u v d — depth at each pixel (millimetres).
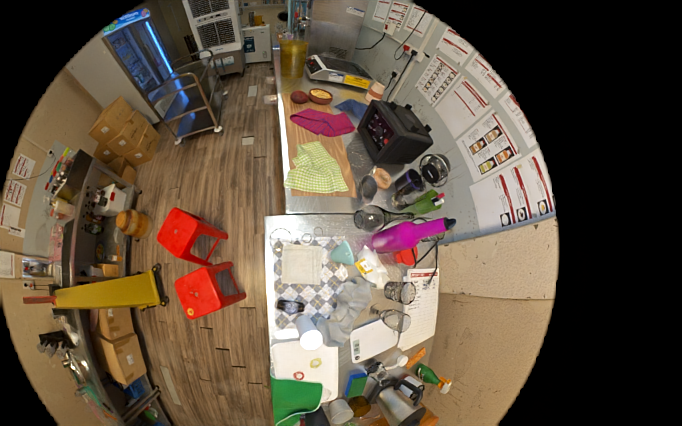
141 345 1201
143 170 1432
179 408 1101
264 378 1178
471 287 298
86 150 785
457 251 384
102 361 686
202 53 964
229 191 1366
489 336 175
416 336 431
